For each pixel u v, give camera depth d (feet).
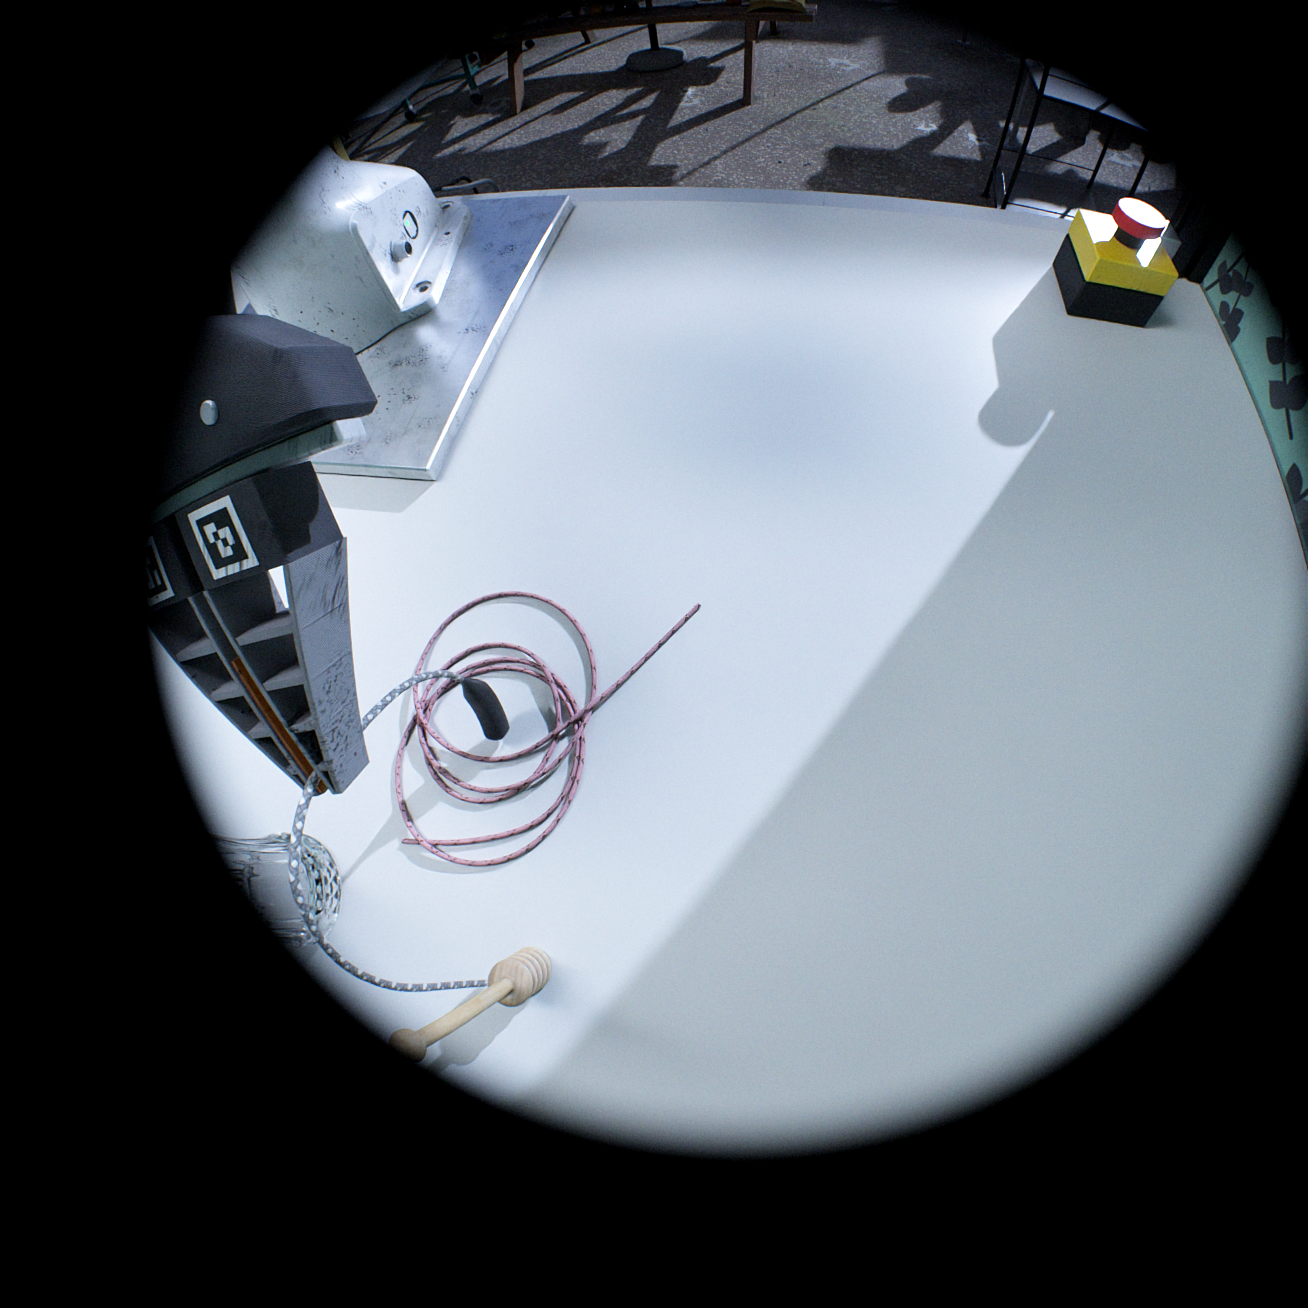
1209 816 0.758
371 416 1.130
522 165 6.694
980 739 0.838
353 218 1.037
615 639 0.934
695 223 1.447
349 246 1.055
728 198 1.515
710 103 7.260
